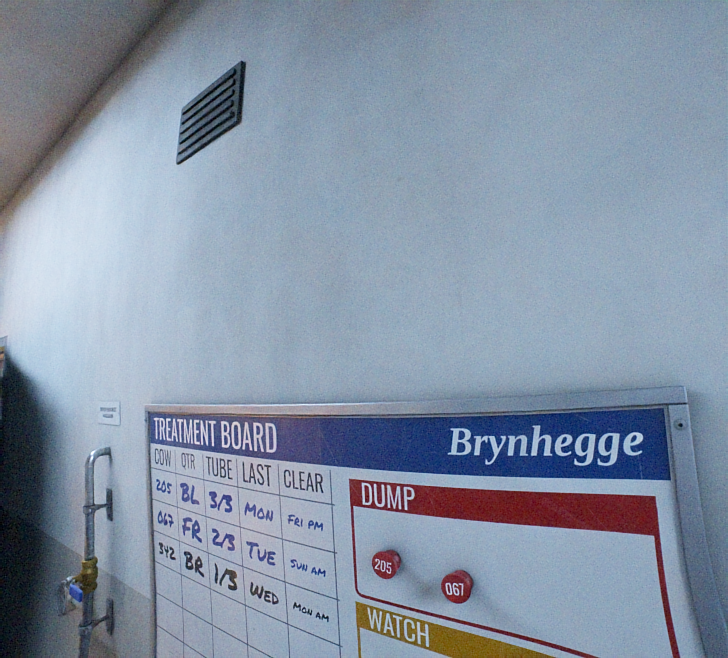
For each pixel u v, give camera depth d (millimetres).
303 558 531
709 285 317
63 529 1094
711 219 320
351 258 546
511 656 366
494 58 451
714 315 313
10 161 1655
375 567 441
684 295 327
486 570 391
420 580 431
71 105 1355
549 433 374
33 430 1340
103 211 1111
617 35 375
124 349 923
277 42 704
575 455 358
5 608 1317
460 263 457
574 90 395
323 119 606
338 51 606
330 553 506
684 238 331
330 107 601
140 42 1112
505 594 377
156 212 896
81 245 1197
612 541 330
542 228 407
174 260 818
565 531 354
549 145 408
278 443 575
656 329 338
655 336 338
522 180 423
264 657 558
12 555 1351
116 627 855
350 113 575
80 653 821
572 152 393
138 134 1028
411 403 457
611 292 364
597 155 379
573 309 383
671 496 309
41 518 1215
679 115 340
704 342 316
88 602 838
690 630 295
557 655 343
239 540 608
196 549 674
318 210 590
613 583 325
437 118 490
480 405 412
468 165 461
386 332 504
